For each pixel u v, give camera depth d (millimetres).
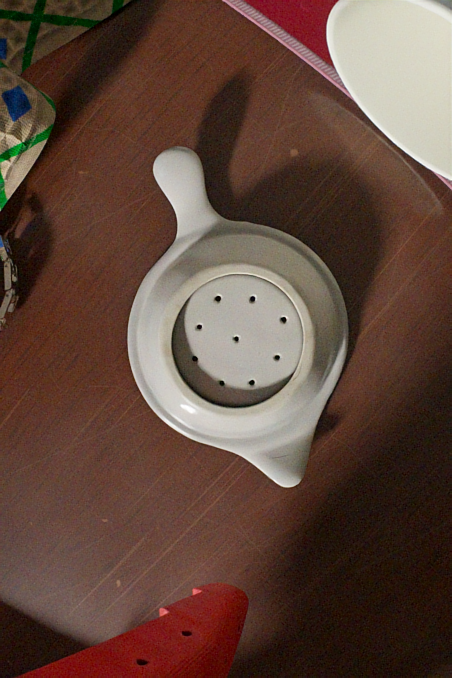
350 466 210
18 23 189
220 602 84
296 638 217
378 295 205
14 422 220
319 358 191
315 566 214
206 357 194
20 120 174
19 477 221
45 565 223
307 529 213
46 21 195
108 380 215
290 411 197
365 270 205
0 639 229
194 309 193
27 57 202
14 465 221
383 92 192
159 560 219
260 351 192
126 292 212
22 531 223
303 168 204
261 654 219
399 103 194
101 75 208
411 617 212
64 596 224
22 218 214
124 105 208
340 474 211
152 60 206
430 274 203
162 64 206
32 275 215
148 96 207
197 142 207
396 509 210
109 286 213
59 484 220
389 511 210
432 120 193
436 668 213
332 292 202
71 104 209
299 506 213
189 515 216
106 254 212
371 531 211
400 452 208
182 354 194
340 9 151
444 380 205
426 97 194
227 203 207
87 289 214
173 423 209
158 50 205
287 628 217
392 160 202
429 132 193
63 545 222
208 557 217
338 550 213
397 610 213
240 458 213
